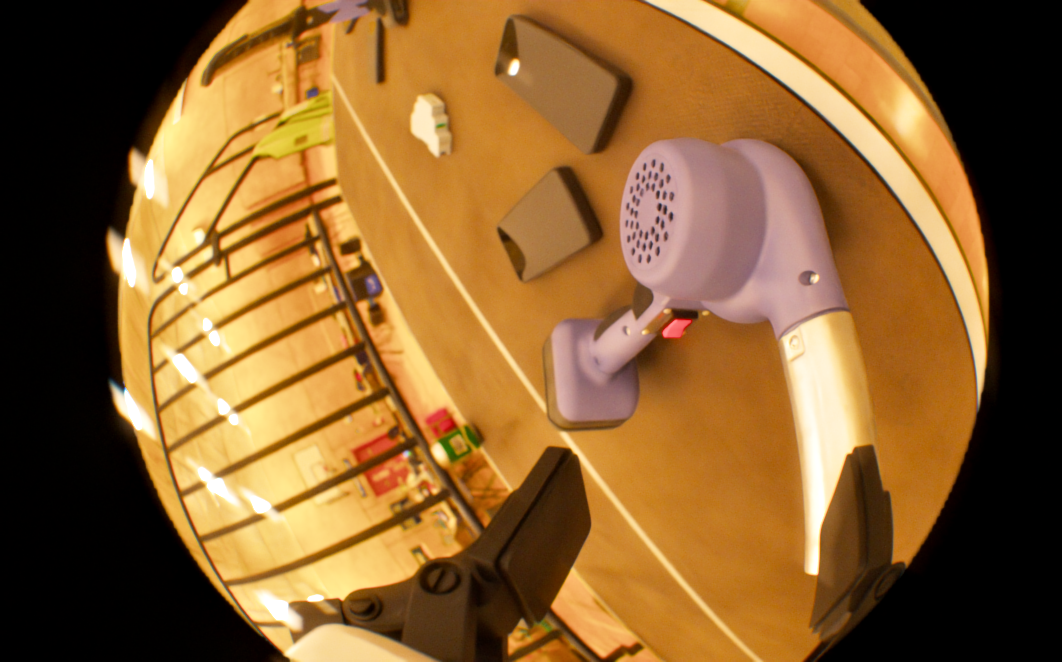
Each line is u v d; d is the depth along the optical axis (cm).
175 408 689.9
